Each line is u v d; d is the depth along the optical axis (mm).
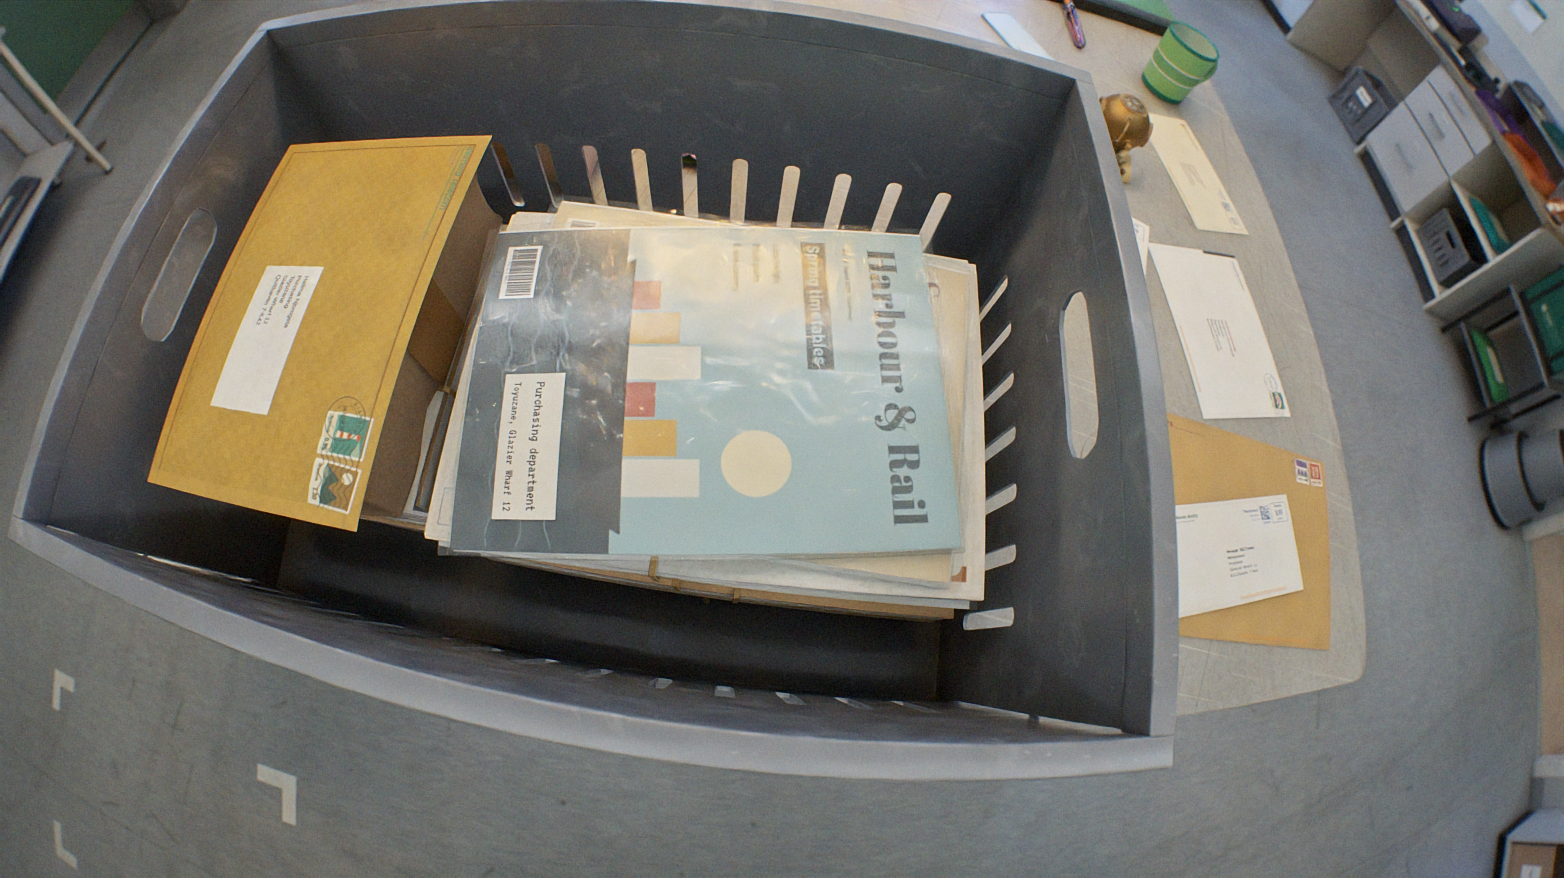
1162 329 609
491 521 312
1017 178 421
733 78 367
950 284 397
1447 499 1534
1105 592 259
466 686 188
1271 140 2026
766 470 337
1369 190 2079
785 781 1121
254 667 1050
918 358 368
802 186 465
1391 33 2031
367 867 948
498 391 336
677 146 433
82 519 219
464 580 451
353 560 444
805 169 446
